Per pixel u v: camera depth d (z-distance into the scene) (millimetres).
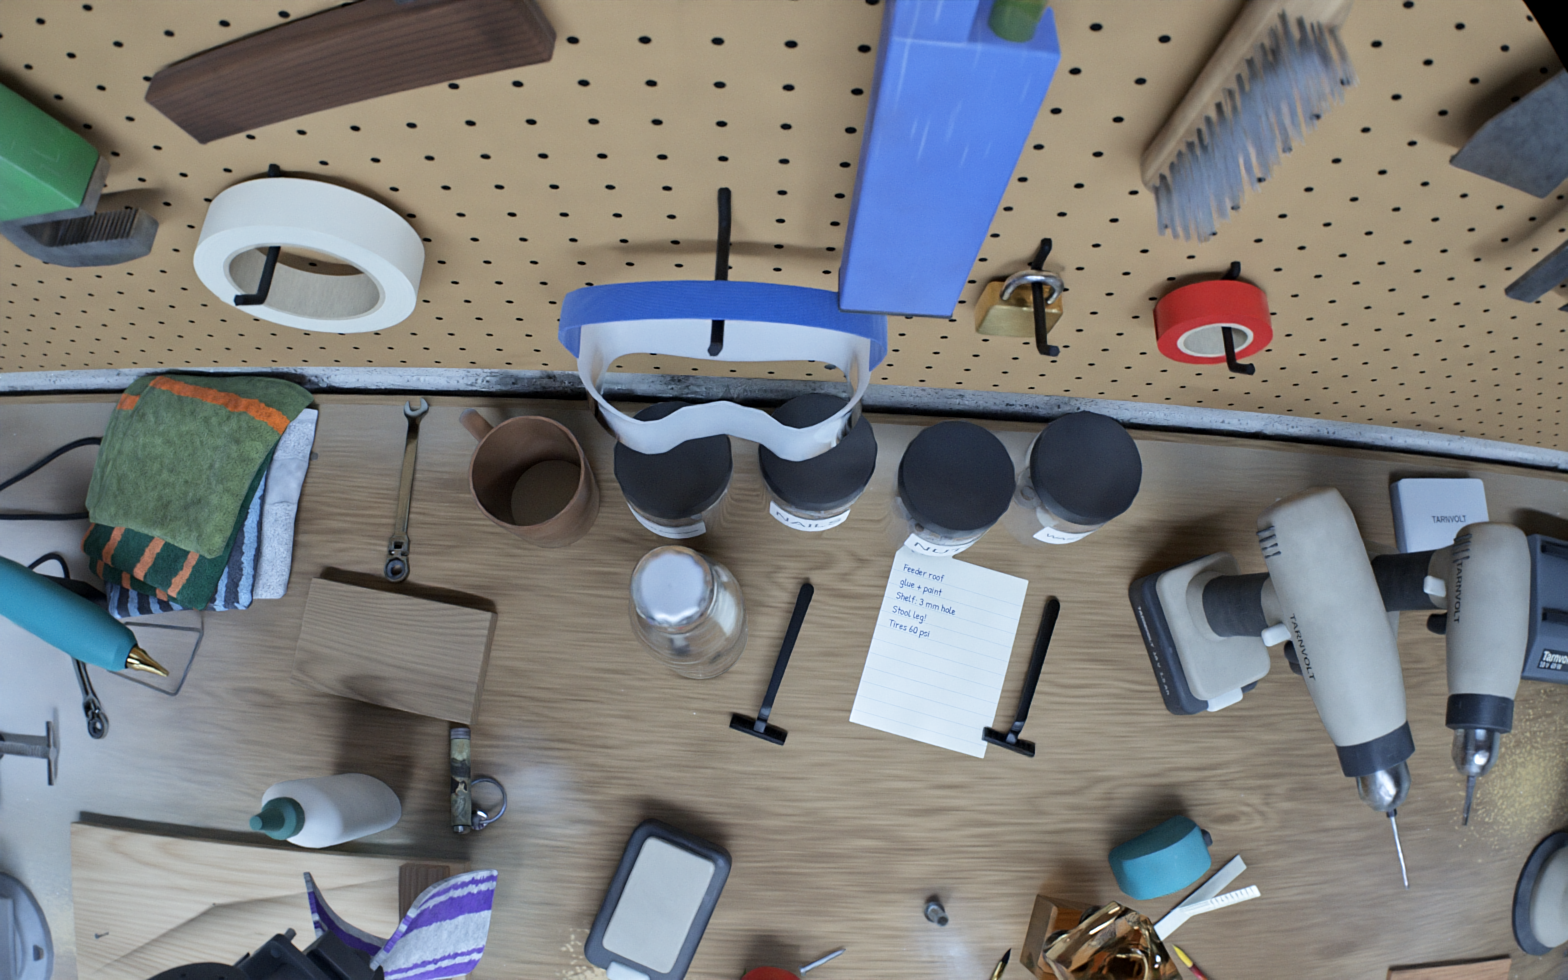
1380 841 669
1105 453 618
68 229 364
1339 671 471
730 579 520
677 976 619
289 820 530
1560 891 604
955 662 700
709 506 624
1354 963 648
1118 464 617
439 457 731
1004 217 411
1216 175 305
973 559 717
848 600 710
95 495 667
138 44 283
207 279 415
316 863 647
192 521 646
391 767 681
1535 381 507
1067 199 390
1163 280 455
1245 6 237
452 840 671
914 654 701
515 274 493
